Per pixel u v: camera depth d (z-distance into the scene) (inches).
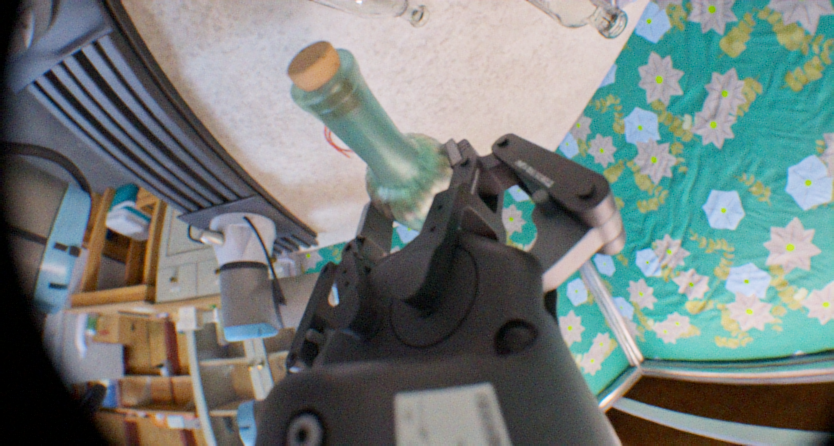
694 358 13.33
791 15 5.56
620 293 23.56
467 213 3.31
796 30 5.58
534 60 15.33
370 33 9.47
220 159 9.31
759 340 7.83
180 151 6.81
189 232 10.80
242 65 7.44
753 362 7.56
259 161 11.70
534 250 2.24
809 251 5.84
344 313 2.19
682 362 14.45
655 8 14.08
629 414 29.44
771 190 8.78
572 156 28.01
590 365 20.45
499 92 16.60
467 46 12.32
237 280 9.54
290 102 10.08
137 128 4.83
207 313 24.93
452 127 17.61
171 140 6.22
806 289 5.48
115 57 2.88
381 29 9.55
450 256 2.44
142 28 3.72
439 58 12.23
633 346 20.87
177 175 7.43
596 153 24.37
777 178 8.35
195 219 9.85
